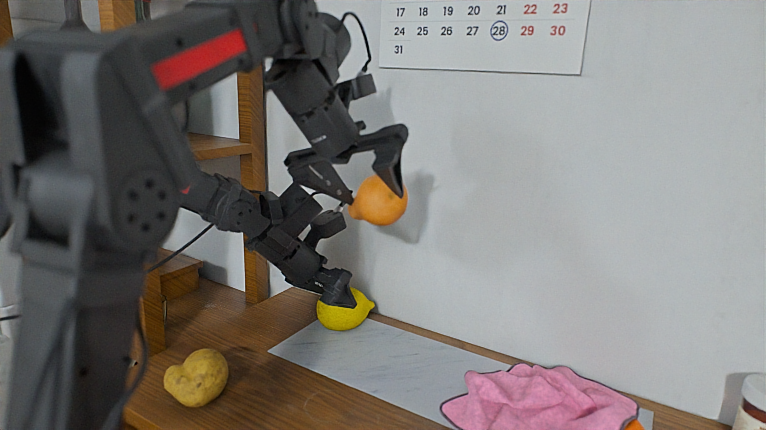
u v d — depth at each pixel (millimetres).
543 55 672
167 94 319
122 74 263
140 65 272
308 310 905
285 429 600
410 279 872
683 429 634
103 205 269
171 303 1013
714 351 650
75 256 272
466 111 751
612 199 673
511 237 759
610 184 670
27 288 287
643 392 709
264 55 415
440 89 765
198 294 1060
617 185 666
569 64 658
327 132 528
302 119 524
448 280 833
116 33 269
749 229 601
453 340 825
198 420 608
